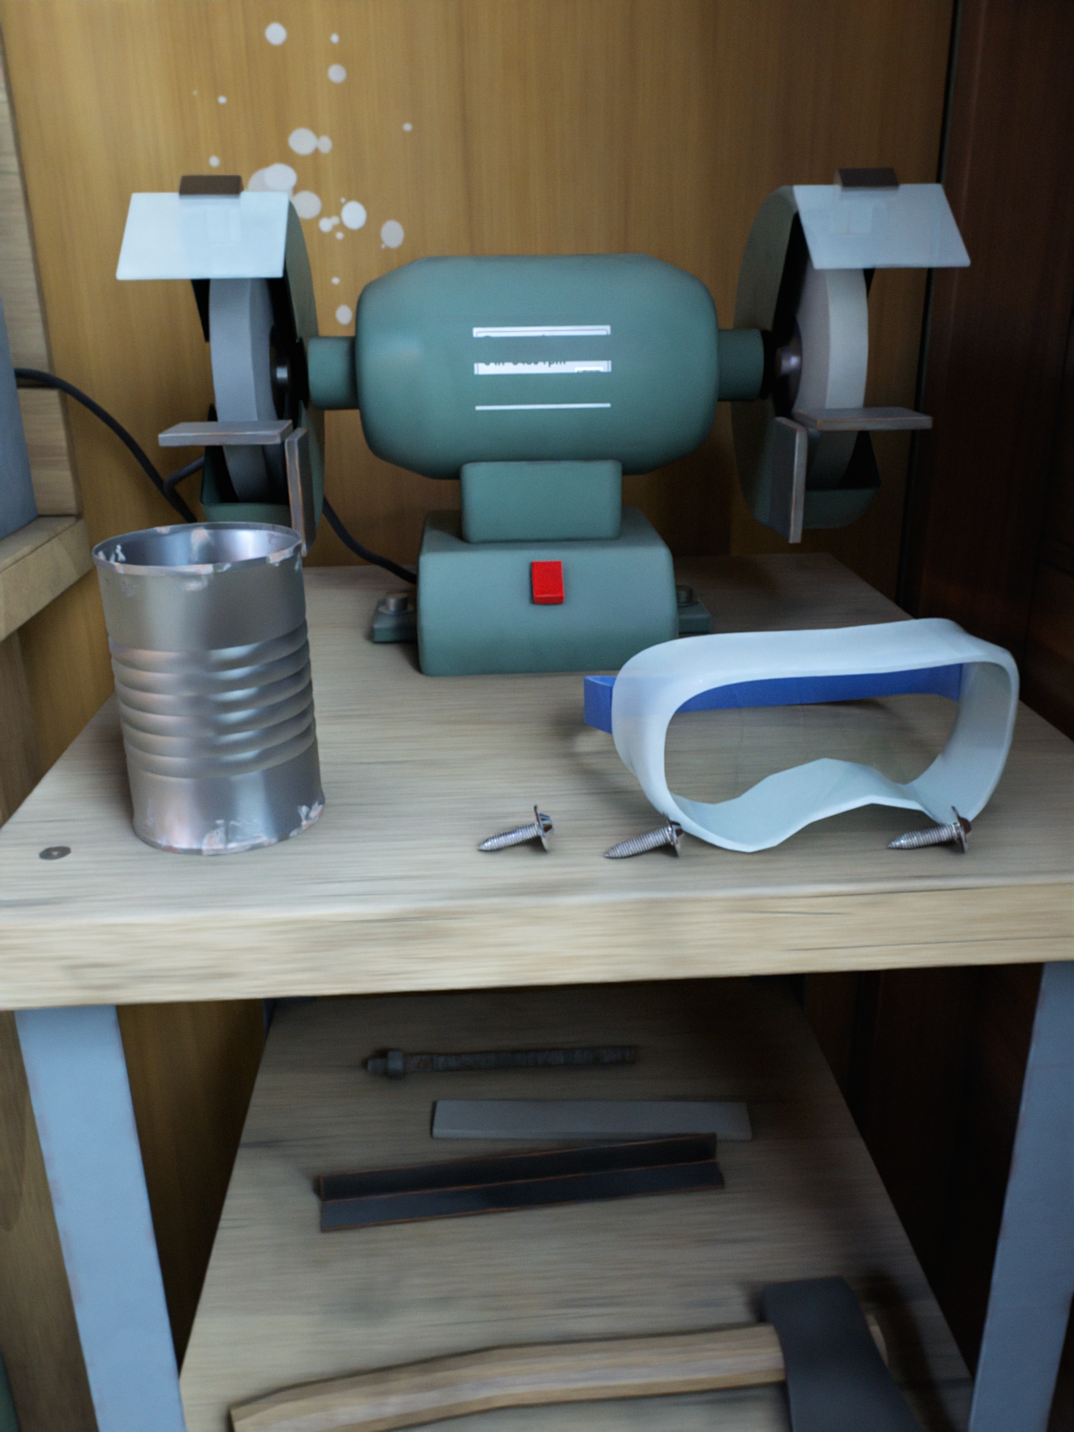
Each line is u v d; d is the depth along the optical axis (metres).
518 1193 0.756
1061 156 0.794
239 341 0.575
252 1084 1.067
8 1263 0.971
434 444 0.620
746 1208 0.745
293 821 0.448
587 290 0.604
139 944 0.398
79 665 0.918
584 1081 0.863
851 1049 1.094
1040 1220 0.508
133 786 0.442
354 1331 0.662
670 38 0.789
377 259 0.827
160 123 0.789
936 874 0.414
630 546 0.639
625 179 0.818
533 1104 0.831
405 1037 0.916
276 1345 0.655
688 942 0.411
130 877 0.420
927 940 0.417
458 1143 0.804
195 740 0.420
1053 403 0.853
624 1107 0.826
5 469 0.782
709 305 0.621
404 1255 0.713
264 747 0.430
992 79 0.775
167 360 0.842
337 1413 0.592
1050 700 0.884
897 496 0.910
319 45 0.778
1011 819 0.454
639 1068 0.876
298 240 0.648
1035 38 0.768
